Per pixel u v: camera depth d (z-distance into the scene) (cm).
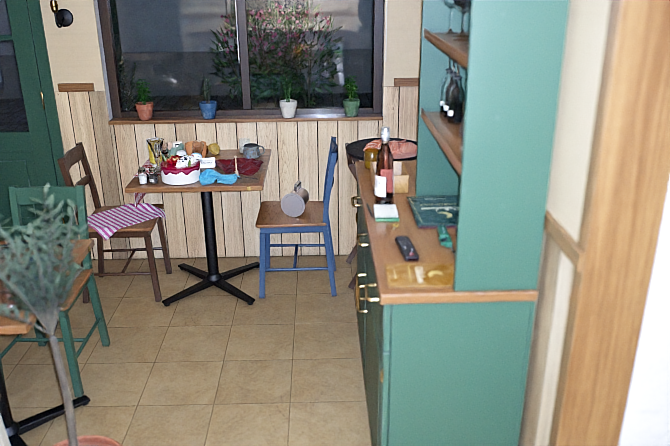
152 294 381.1
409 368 196.2
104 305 369.3
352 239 425.4
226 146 400.1
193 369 310.8
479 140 170.5
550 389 183.5
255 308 364.9
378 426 212.9
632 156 145.7
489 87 165.4
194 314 359.2
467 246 181.7
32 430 270.4
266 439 264.8
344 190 412.8
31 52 376.0
